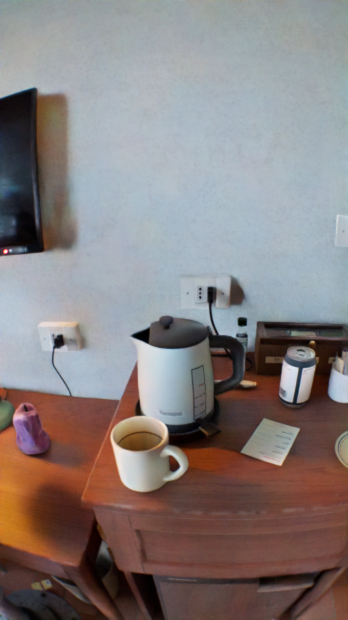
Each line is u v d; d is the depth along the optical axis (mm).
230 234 770
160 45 590
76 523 561
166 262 813
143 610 745
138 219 777
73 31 575
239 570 518
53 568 523
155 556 526
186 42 582
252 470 492
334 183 688
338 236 730
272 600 651
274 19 524
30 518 558
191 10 537
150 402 558
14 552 521
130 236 796
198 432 560
